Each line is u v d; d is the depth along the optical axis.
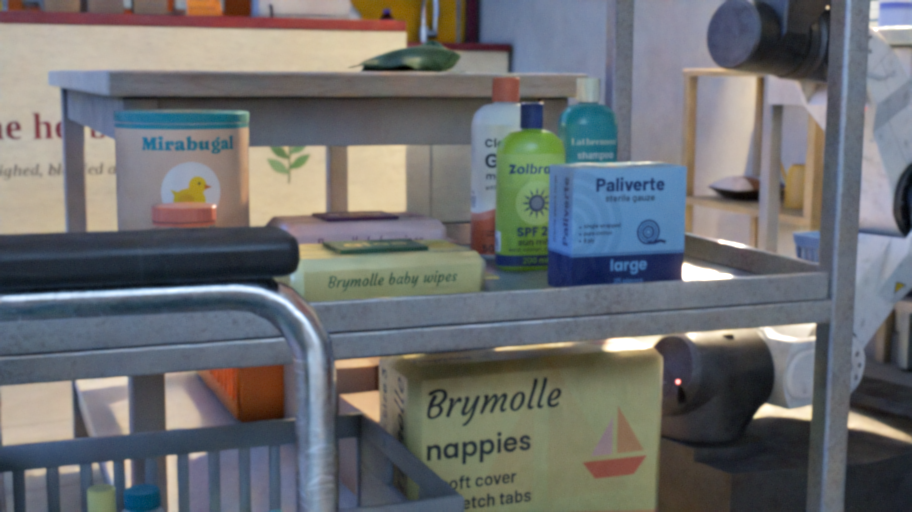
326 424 0.624
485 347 1.006
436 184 5.597
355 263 1.025
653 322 1.060
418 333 0.983
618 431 1.369
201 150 1.161
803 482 1.903
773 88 2.953
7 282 0.567
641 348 1.380
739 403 1.966
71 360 0.889
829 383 1.135
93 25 3.464
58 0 3.618
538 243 1.270
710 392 1.940
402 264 1.037
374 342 0.971
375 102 1.530
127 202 1.176
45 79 3.437
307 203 3.753
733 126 4.035
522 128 1.264
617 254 1.148
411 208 5.570
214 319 0.923
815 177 3.200
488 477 1.318
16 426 2.693
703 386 1.933
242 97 1.470
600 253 1.142
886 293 2.181
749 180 3.650
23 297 0.582
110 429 2.075
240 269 0.601
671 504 1.978
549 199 1.176
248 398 2.108
